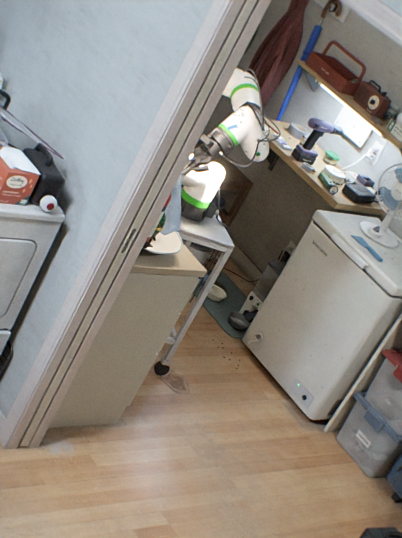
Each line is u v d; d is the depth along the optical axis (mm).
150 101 3513
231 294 6014
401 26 2775
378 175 5674
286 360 5302
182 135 3494
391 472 4974
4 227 3618
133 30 3592
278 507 4531
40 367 3880
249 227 6346
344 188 5472
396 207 5131
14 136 4084
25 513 3795
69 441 4250
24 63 4056
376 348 5080
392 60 5639
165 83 3462
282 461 4840
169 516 4149
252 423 4991
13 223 3629
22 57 4067
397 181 5110
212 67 3382
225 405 5013
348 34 5862
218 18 3280
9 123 3725
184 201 4658
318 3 6003
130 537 3945
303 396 5193
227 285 6086
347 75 5819
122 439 4422
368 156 5594
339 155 5872
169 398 4842
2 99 4156
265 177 6268
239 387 5210
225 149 4132
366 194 5481
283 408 5237
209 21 3304
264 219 6260
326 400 5137
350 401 5167
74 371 3959
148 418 4634
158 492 4241
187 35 3395
